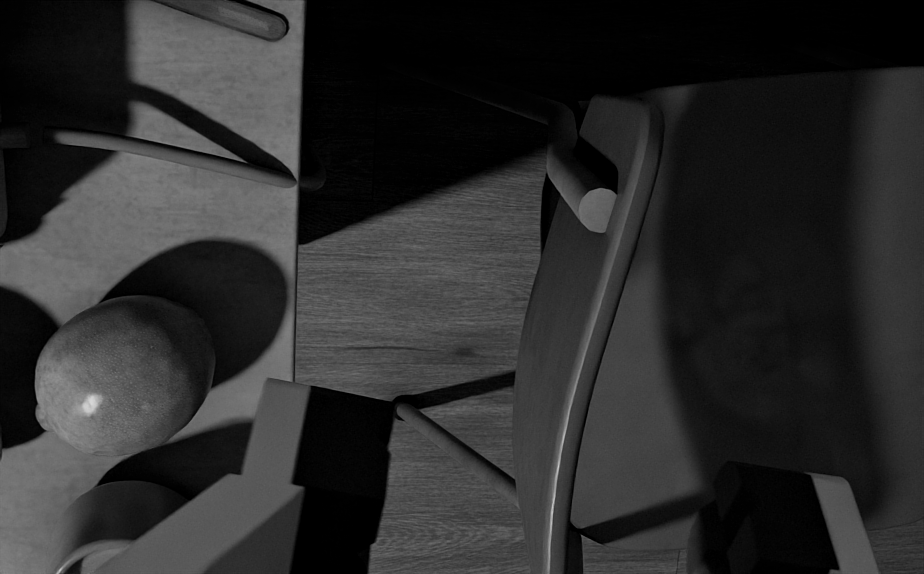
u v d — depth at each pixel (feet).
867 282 2.832
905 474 2.989
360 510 0.365
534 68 4.055
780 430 2.890
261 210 1.409
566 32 4.041
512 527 4.493
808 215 2.755
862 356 2.882
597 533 2.865
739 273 2.764
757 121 2.664
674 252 2.721
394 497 4.377
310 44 3.904
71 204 1.367
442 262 4.177
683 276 2.742
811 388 2.878
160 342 1.270
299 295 4.119
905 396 2.934
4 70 1.314
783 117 2.672
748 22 4.141
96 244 1.385
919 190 2.790
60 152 1.350
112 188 1.371
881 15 4.220
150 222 1.389
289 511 0.355
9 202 1.354
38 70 1.321
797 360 2.852
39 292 1.387
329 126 3.986
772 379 2.852
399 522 4.407
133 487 1.391
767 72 4.202
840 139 2.713
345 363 4.212
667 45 4.113
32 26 1.307
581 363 1.486
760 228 2.743
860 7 4.198
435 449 4.356
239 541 0.330
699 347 2.796
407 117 4.024
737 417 2.860
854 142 2.722
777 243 2.761
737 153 2.679
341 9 3.892
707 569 0.427
